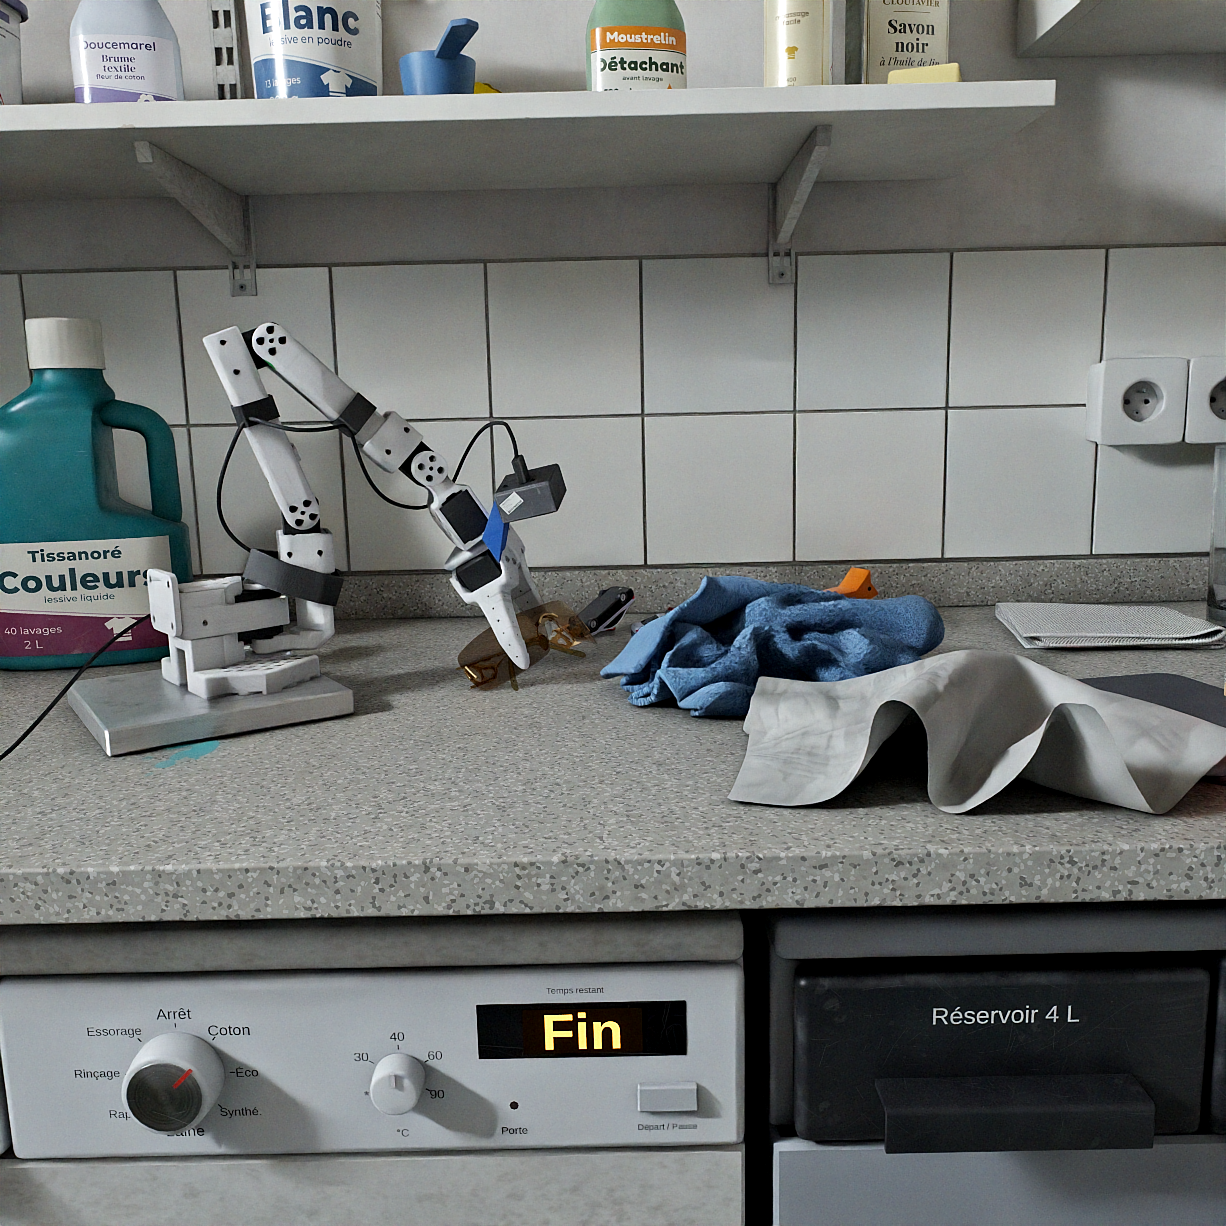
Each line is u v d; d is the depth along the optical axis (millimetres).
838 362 1080
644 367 1081
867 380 1082
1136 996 551
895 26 941
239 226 1040
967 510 1105
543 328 1074
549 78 1042
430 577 1109
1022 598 1113
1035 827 528
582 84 1043
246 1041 554
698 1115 561
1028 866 505
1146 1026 553
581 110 798
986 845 508
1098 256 1062
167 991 550
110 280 1066
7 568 897
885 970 556
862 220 1064
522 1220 576
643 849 512
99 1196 574
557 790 595
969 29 1034
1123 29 962
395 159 916
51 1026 553
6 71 908
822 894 508
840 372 1081
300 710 733
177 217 1064
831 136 873
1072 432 1091
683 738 685
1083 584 1110
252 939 548
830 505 1103
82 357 902
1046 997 551
